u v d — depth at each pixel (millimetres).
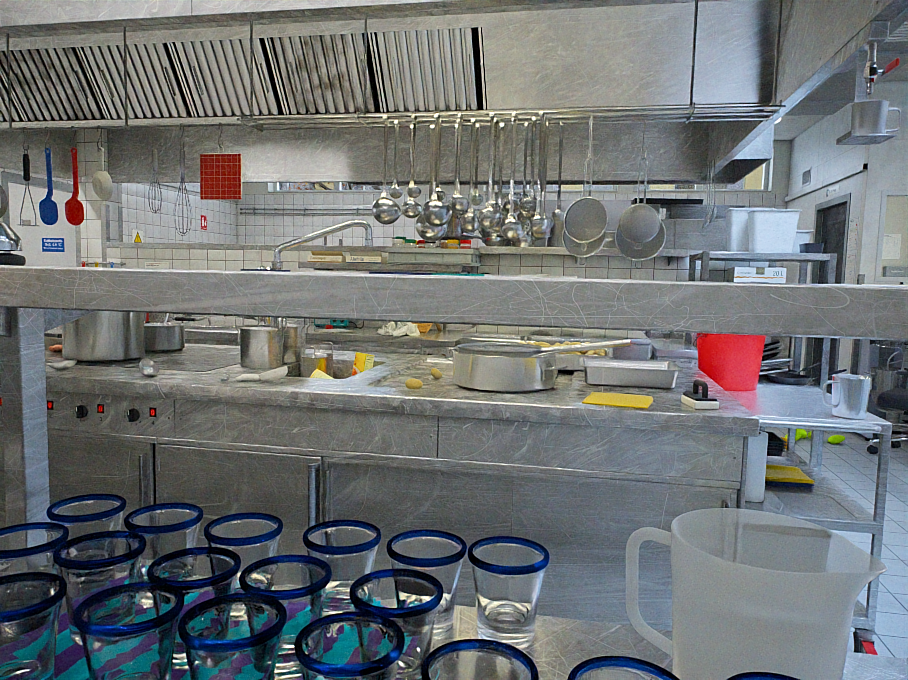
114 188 5588
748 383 2772
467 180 4897
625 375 2211
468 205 2782
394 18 3005
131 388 2115
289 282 594
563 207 8549
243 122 2945
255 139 5234
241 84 3346
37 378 847
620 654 701
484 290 561
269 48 3201
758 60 2863
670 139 4643
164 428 2138
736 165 5710
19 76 3529
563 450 1896
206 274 609
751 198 8795
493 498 1970
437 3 1744
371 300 581
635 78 2996
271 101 3371
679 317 532
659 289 534
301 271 655
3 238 743
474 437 1943
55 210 3240
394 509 2033
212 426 2105
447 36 3025
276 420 2060
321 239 9993
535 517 1930
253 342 2455
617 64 2972
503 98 3156
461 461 1957
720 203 8874
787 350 8292
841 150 6861
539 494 1922
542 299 552
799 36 2579
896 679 668
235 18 1878
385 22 3023
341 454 2028
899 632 2566
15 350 820
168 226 8594
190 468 2132
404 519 2030
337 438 2026
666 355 3882
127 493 2187
